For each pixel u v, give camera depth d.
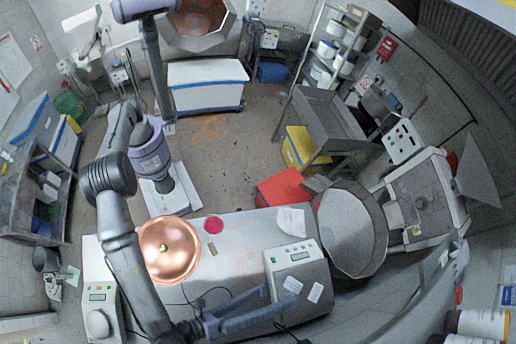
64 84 1.427
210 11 1.255
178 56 2.156
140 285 0.341
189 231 0.726
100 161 0.331
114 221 0.317
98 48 0.835
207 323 0.413
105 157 0.338
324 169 1.986
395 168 1.282
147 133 0.836
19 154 0.949
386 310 0.493
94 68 1.602
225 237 0.811
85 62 0.850
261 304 0.727
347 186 1.066
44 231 1.307
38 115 1.046
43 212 1.468
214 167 1.918
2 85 0.580
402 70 0.723
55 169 1.643
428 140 0.776
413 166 0.694
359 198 1.091
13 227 0.788
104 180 0.327
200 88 1.705
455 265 0.240
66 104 1.638
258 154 1.994
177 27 1.394
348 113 1.243
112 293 0.662
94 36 0.709
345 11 0.761
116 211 0.330
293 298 0.510
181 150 1.974
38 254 1.350
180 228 0.720
